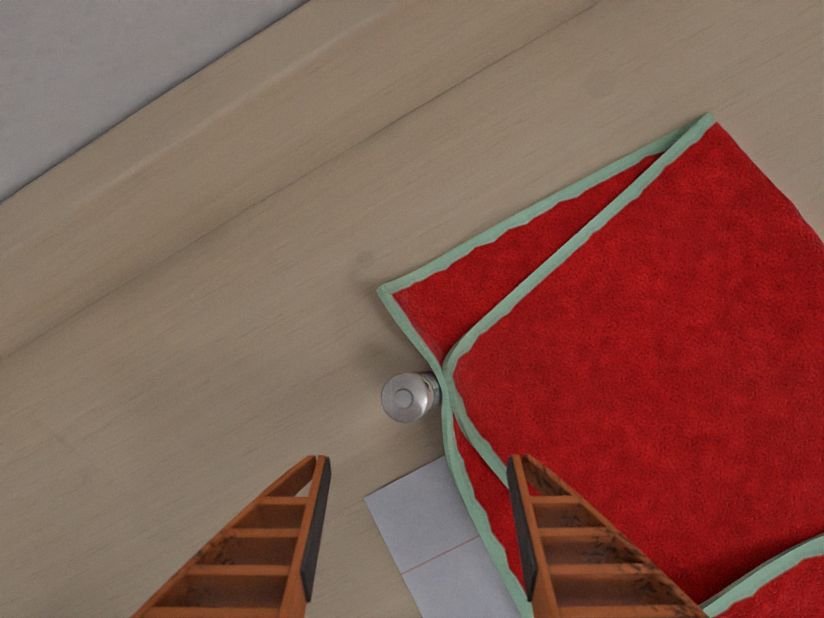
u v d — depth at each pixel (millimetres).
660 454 178
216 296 218
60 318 225
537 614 110
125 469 218
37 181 167
